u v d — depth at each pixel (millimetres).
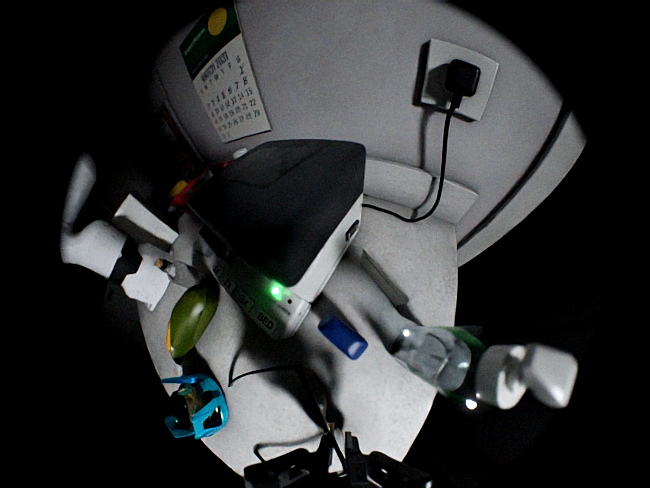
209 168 341
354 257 202
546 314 257
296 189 74
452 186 164
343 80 109
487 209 164
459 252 270
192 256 237
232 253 165
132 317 442
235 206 74
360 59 77
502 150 85
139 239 172
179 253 249
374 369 130
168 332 103
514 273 593
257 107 164
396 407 103
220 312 173
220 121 198
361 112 145
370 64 80
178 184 504
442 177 154
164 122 174
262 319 124
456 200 178
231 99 147
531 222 465
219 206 78
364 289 178
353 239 217
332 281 187
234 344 150
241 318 168
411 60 60
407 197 226
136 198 144
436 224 221
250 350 146
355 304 170
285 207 67
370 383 122
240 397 113
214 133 240
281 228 65
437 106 92
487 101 53
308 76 111
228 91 129
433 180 174
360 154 103
